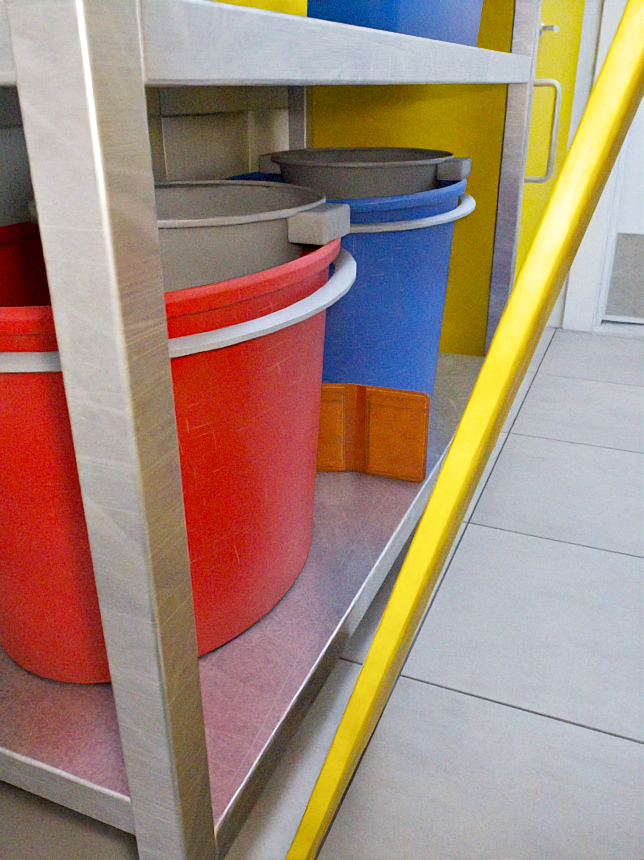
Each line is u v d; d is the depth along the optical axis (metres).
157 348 0.283
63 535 0.449
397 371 0.850
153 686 0.329
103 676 0.507
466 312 1.166
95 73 0.230
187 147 0.872
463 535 0.954
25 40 0.231
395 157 1.006
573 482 1.076
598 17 1.494
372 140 1.121
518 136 0.986
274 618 0.573
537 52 1.034
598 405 1.332
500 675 0.726
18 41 0.232
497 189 1.079
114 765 0.450
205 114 0.897
